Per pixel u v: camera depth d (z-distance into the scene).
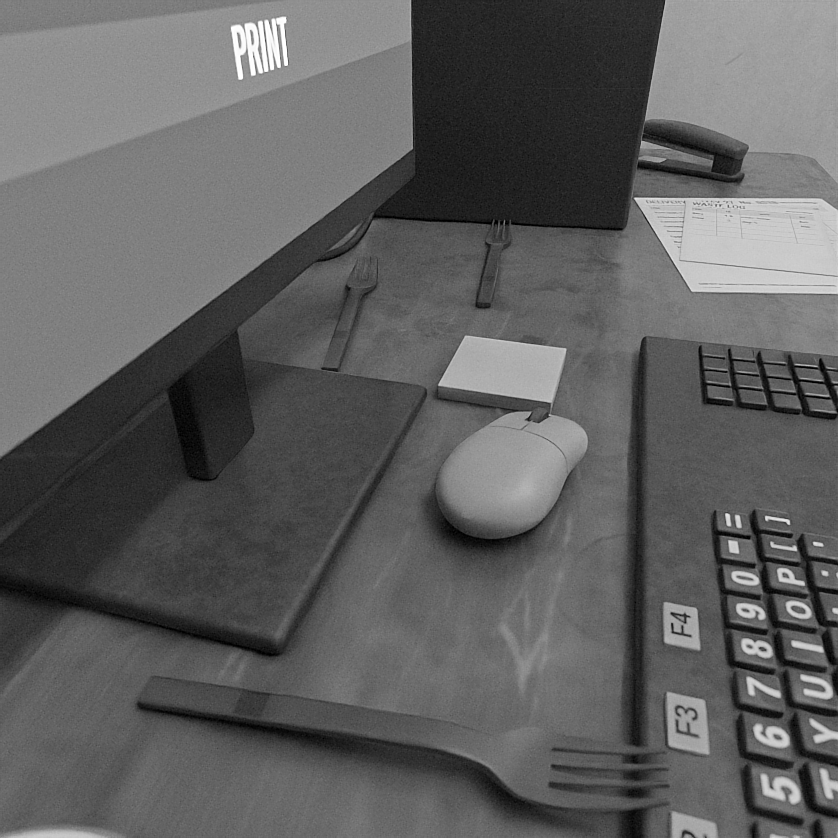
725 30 0.984
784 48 0.981
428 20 0.673
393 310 0.588
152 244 0.245
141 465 0.392
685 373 0.466
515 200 0.752
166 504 0.364
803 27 0.964
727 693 0.267
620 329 0.556
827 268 0.651
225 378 0.372
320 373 0.477
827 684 0.264
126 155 0.226
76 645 0.306
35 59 0.189
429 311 0.586
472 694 0.284
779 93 1.011
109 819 0.245
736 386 0.445
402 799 0.250
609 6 0.642
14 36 0.182
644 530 0.342
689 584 0.312
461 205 0.765
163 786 0.255
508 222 0.767
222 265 0.289
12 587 0.330
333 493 0.371
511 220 0.764
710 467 0.382
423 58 0.691
